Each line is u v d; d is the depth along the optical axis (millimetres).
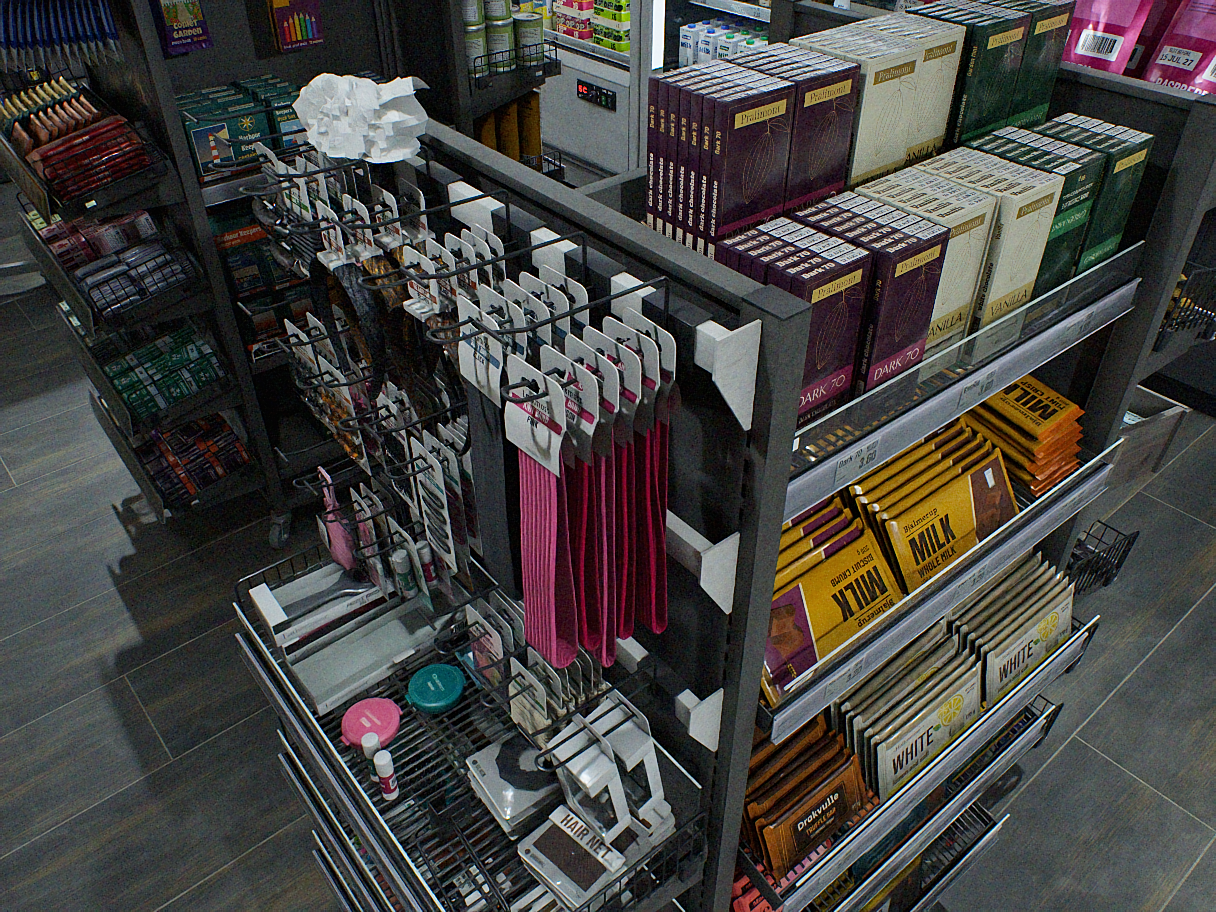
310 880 1859
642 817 987
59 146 1913
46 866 1887
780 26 1392
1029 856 1883
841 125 881
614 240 779
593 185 922
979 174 925
